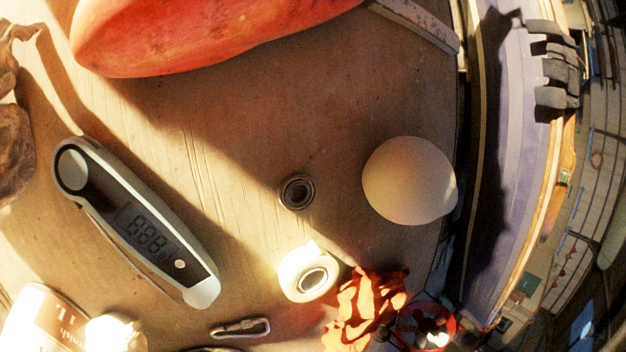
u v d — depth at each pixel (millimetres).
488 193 827
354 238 213
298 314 208
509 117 611
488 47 620
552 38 299
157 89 105
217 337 159
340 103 166
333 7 88
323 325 236
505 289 730
